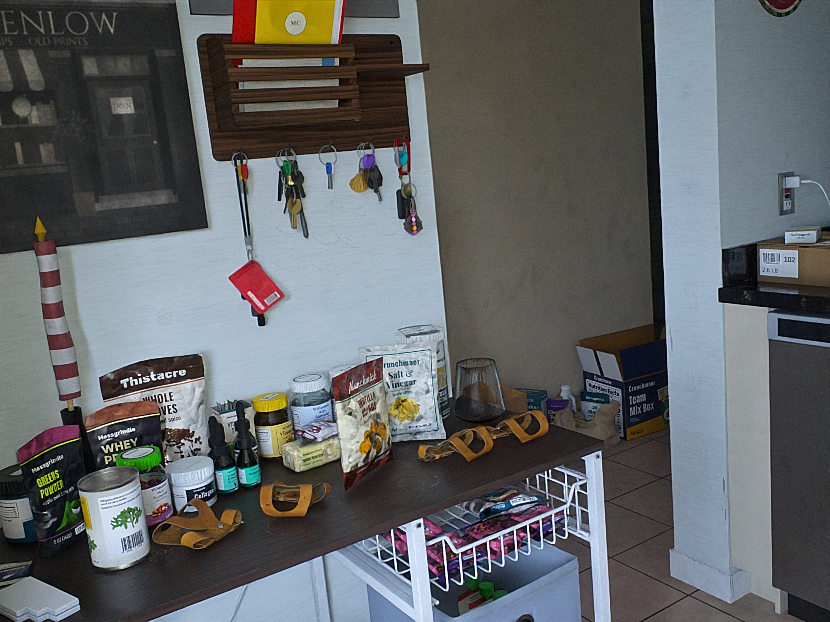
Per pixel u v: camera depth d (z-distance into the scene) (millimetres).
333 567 1541
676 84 2107
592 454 1295
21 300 1195
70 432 1120
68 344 1159
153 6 1220
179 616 1381
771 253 2077
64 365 1161
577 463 3376
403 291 1563
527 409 3221
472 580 1510
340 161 1459
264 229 1393
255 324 1402
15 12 1121
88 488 997
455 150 3311
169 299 1315
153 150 1243
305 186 1427
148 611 914
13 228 1148
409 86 1522
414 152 1544
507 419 1319
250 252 1347
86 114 1185
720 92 2019
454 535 1288
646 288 4036
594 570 1342
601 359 3593
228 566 997
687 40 2055
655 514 2845
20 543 1117
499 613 1237
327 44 1320
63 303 1227
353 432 1186
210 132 1314
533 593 1276
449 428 1432
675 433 2328
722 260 2087
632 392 3552
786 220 2230
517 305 3582
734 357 2117
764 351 2038
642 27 5524
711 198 2081
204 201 1295
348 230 1483
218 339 1368
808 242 2010
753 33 2066
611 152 3803
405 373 1342
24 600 932
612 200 3840
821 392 1912
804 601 2135
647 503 2938
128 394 1226
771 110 2141
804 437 1971
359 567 1294
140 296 1289
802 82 2204
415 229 1487
